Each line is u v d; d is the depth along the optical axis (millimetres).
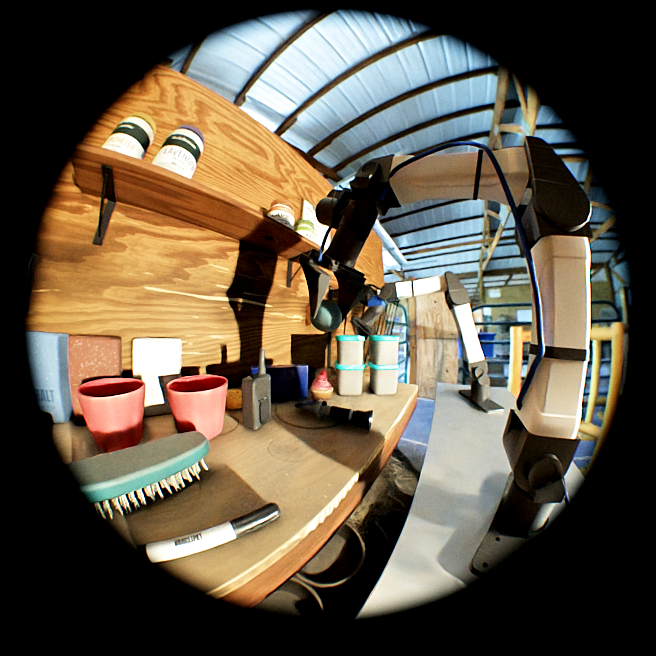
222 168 452
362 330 670
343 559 399
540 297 115
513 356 837
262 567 66
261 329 580
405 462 1057
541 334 104
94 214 196
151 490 100
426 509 149
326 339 870
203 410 219
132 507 69
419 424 1588
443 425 360
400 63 761
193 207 332
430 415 1754
